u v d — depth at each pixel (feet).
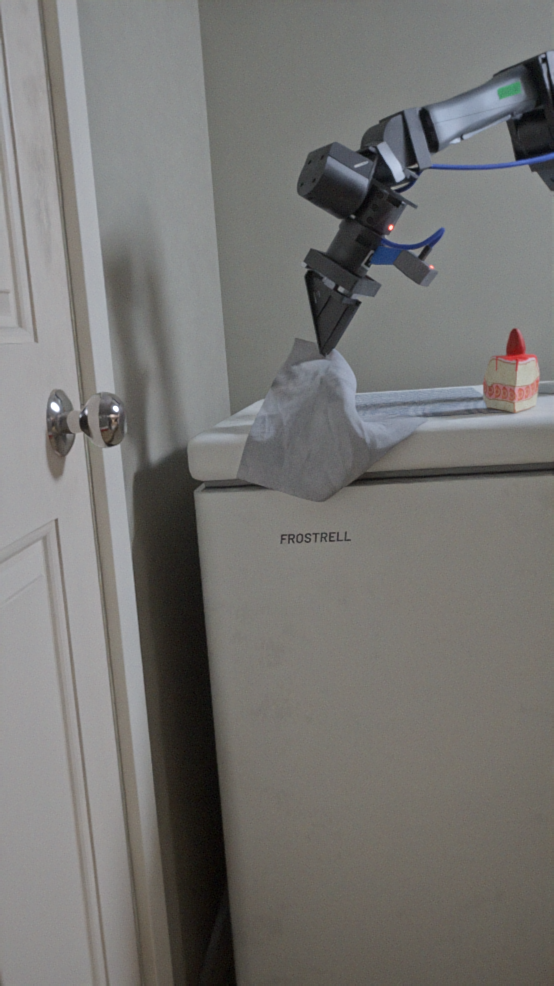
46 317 2.885
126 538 3.417
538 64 3.827
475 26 5.524
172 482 4.404
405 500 3.668
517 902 3.898
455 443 3.589
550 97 3.862
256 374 6.021
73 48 3.101
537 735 3.767
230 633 3.845
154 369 4.176
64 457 2.979
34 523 2.705
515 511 3.626
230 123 5.778
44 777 2.701
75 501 3.060
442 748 3.822
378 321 5.876
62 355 3.009
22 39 2.805
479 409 3.957
